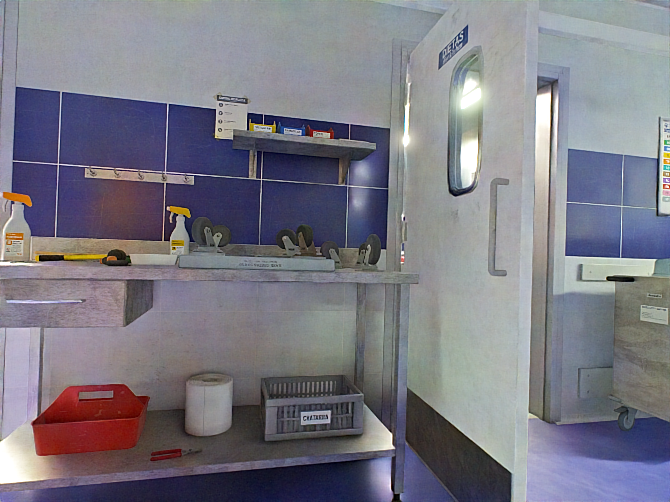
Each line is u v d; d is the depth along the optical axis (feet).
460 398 5.342
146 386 6.447
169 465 4.732
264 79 6.899
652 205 8.881
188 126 6.607
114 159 6.346
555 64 8.293
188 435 5.518
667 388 7.107
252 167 6.785
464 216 5.395
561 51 8.329
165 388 6.514
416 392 6.680
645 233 8.833
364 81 7.322
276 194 6.942
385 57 7.418
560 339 8.276
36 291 4.299
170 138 6.542
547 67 8.221
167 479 5.764
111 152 6.336
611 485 5.975
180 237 6.090
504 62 4.655
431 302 6.256
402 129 7.451
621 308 7.987
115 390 5.365
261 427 5.846
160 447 5.157
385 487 5.737
